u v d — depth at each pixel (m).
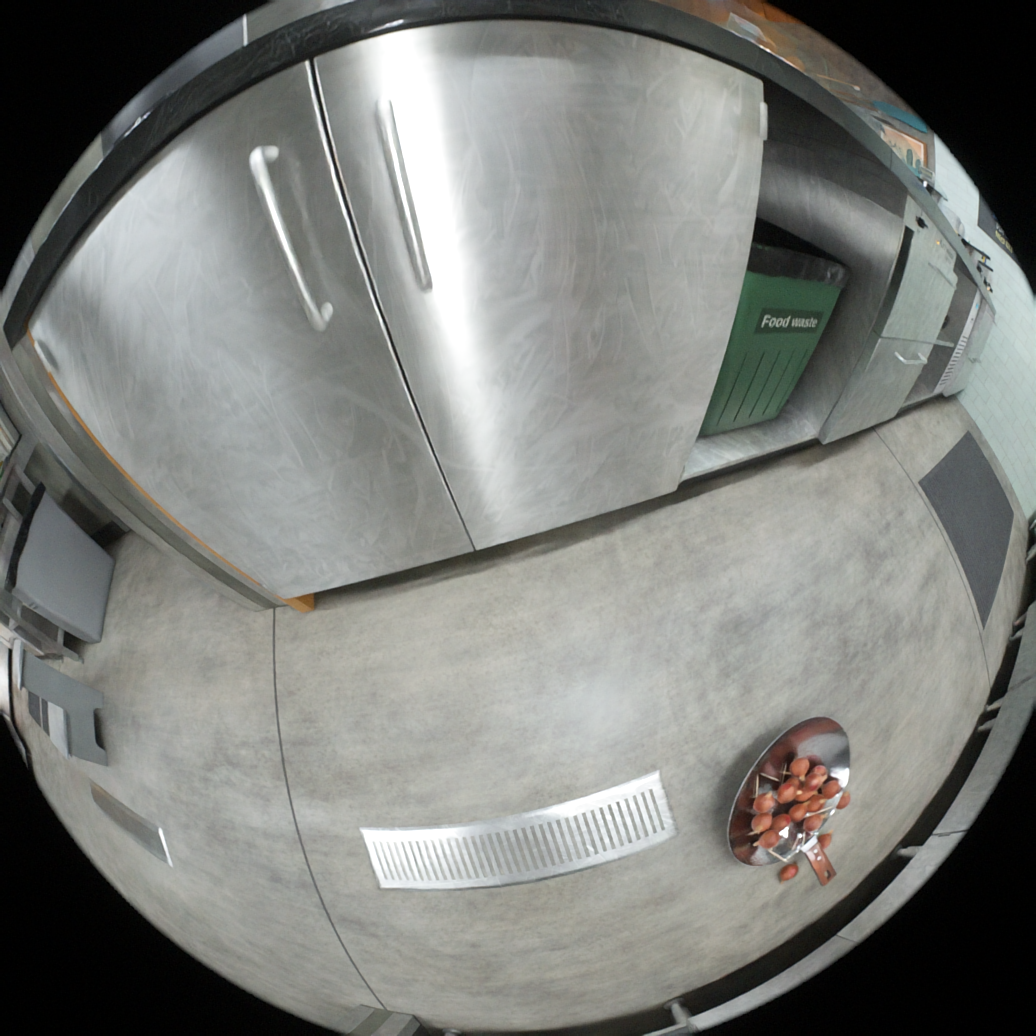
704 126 0.159
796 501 0.765
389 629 0.702
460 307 0.293
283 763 0.521
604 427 0.476
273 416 0.316
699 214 0.245
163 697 0.575
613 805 0.461
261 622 0.723
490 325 0.316
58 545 0.506
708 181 0.212
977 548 0.488
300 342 0.267
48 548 0.436
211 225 0.143
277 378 0.285
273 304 0.227
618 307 0.329
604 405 0.442
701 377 0.439
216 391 0.263
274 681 0.635
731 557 0.710
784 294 0.424
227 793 0.447
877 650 0.496
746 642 0.599
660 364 0.405
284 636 0.701
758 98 0.111
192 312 0.191
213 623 0.722
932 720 0.304
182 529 0.442
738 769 0.455
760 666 0.564
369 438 0.384
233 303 0.208
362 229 0.207
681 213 0.244
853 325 0.477
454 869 0.401
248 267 0.190
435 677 0.639
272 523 0.441
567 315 0.326
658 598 0.684
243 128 0.088
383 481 0.446
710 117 0.148
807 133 0.189
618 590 0.706
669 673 0.595
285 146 0.122
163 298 0.163
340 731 0.575
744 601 0.649
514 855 0.421
